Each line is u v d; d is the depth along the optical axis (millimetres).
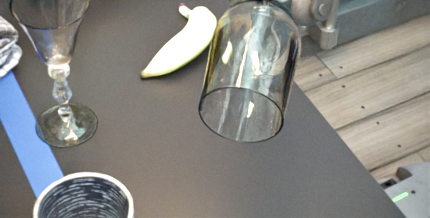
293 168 994
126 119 1044
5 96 1068
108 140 1019
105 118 1045
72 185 873
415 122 2067
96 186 877
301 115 1056
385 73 2190
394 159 1983
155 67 1084
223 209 949
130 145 1014
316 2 807
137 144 1015
